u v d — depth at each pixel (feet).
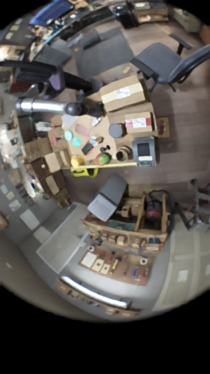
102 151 2.434
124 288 1.695
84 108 1.582
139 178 5.609
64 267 3.083
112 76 3.989
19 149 5.975
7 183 5.030
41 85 1.816
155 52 1.776
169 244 3.455
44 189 6.516
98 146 2.580
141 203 5.250
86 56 3.840
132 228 3.818
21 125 6.454
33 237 5.241
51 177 7.281
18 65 0.846
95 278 2.476
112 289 1.720
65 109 1.398
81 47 3.583
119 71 3.747
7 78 3.437
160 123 3.671
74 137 2.800
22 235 4.721
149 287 1.401
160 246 3.072
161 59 1.847
